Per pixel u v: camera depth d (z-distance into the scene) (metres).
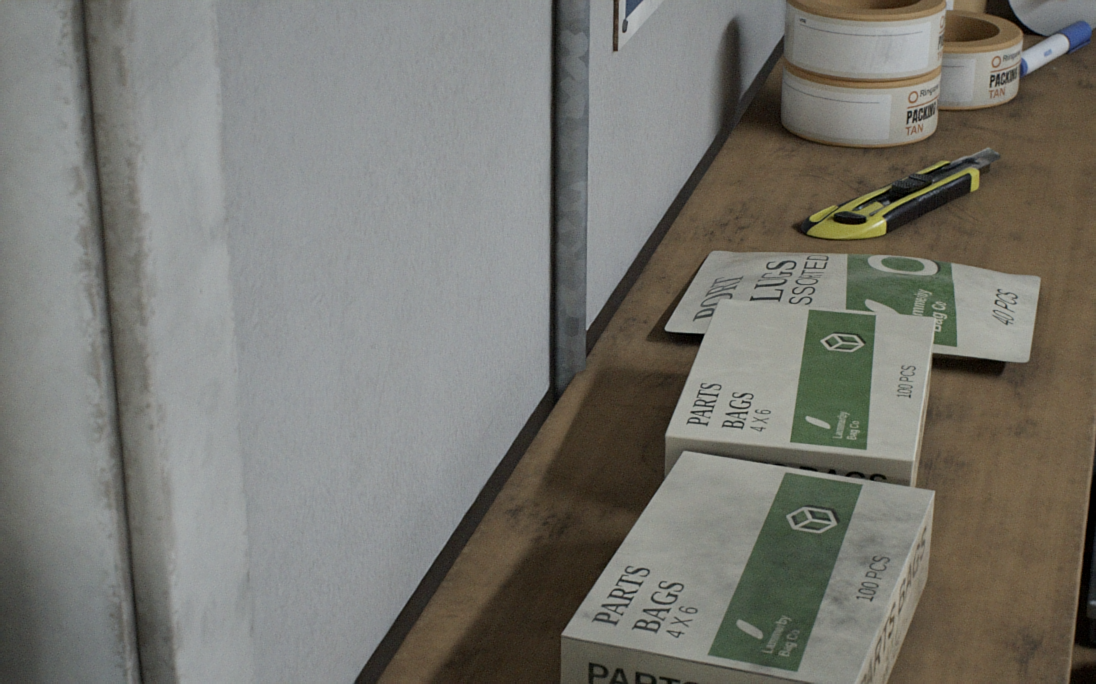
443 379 0.984
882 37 1.485
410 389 0.938
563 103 1.109
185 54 0.643
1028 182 1.456
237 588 0.731
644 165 1.350
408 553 0.963
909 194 1.390
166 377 0.656
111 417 0.654
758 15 1.695
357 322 0.861
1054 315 1.246
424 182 0.924
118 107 0.614
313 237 0.803
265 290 0.763
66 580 0.680
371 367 0.884
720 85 1.571
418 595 0.985
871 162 1.492
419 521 0.973
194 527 0.690
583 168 1.125
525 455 1.079
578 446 1.089
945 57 1.581
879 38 1.485
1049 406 1.134
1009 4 1.880
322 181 0.805
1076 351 1.199
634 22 1.263
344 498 0.870
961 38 1.667
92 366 0.645
